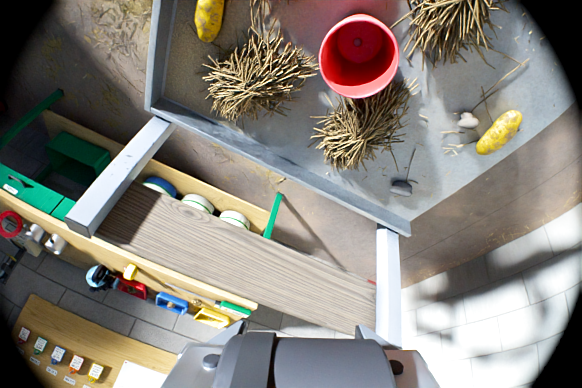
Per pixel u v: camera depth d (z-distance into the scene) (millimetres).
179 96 558
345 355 66
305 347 70
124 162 478
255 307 1396
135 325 1651
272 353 67
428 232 1935
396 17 369
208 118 588
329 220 2079
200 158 1859
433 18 331
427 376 78
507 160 1344
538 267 1540
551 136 1168
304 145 588
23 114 1890
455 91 429
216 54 472
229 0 398
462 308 1957
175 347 1683
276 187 1919
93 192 425
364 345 70
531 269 1582
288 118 545
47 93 1672
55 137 1608
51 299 1502
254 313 2027
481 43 350
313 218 2103
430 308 2246
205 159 1856
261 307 2074
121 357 1506
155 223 485
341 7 376
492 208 1622
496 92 410
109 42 1313
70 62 1447
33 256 1572
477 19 300
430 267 2279
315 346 70
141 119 1695
